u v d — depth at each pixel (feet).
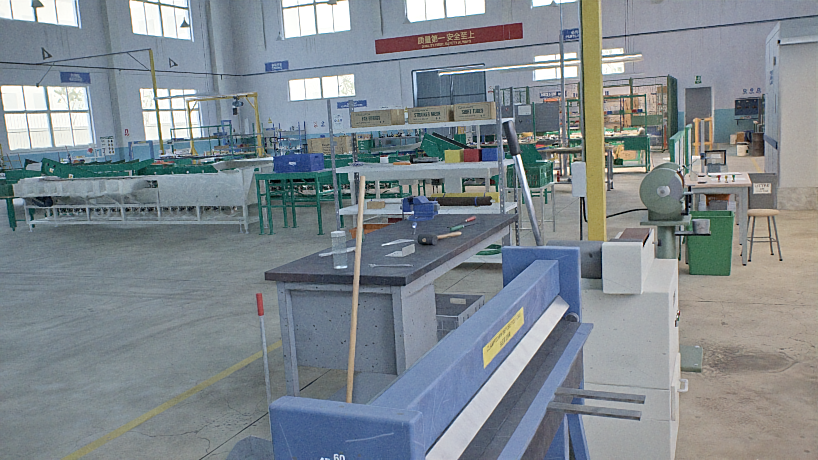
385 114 22.788
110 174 47.619
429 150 40.173
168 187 35.951
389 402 3.389
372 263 10.483
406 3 97.018
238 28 108.109
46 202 39.065
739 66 81.731
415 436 2.947
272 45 106.191
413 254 10.984
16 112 75.710
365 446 3.024
